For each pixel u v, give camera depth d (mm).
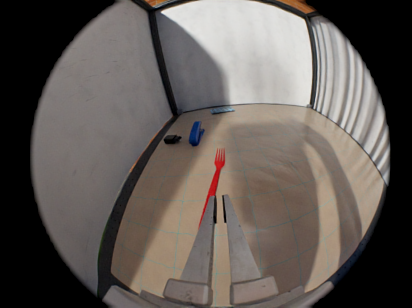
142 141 395
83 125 117
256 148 288
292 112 495
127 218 169
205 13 204
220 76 572
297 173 192
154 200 208
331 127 314
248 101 686
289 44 284
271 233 120
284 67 444
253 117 468
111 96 204
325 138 256
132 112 326
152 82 449
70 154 80
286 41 273
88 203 113
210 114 585
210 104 723
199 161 287
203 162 282
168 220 169
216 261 104
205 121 508
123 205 199
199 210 180
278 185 186
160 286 59
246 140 325
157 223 164
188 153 323
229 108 603
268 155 258
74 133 90
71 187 72
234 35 344
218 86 626
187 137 407
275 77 523
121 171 270
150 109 454
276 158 244
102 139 194
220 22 268
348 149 167
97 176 167
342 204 77
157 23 219
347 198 76
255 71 519
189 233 147
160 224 162
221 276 81
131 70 265
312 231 88
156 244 129
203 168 265
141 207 193
